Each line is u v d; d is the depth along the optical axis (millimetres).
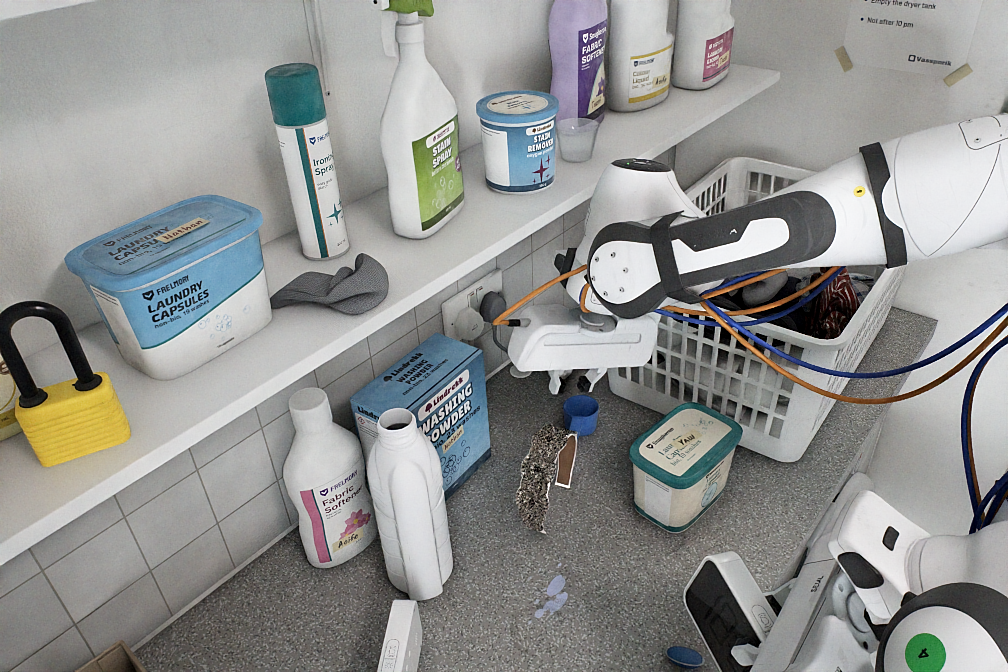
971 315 1500
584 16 1102
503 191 1036
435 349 1151
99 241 714
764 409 1180
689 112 1275
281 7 862
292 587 1067
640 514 1146
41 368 751
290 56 892
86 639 932
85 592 909
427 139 881
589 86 1171
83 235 776
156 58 773
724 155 1679
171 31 775
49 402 613
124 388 718
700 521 1133
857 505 574
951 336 1545
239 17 827
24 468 633
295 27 885
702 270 724
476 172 1104
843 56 1424
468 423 1172
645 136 1193
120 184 788
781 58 1502
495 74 1182
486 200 1025
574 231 1505
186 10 780
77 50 713
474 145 1193
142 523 940
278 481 1100
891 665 433
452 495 1198
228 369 736
